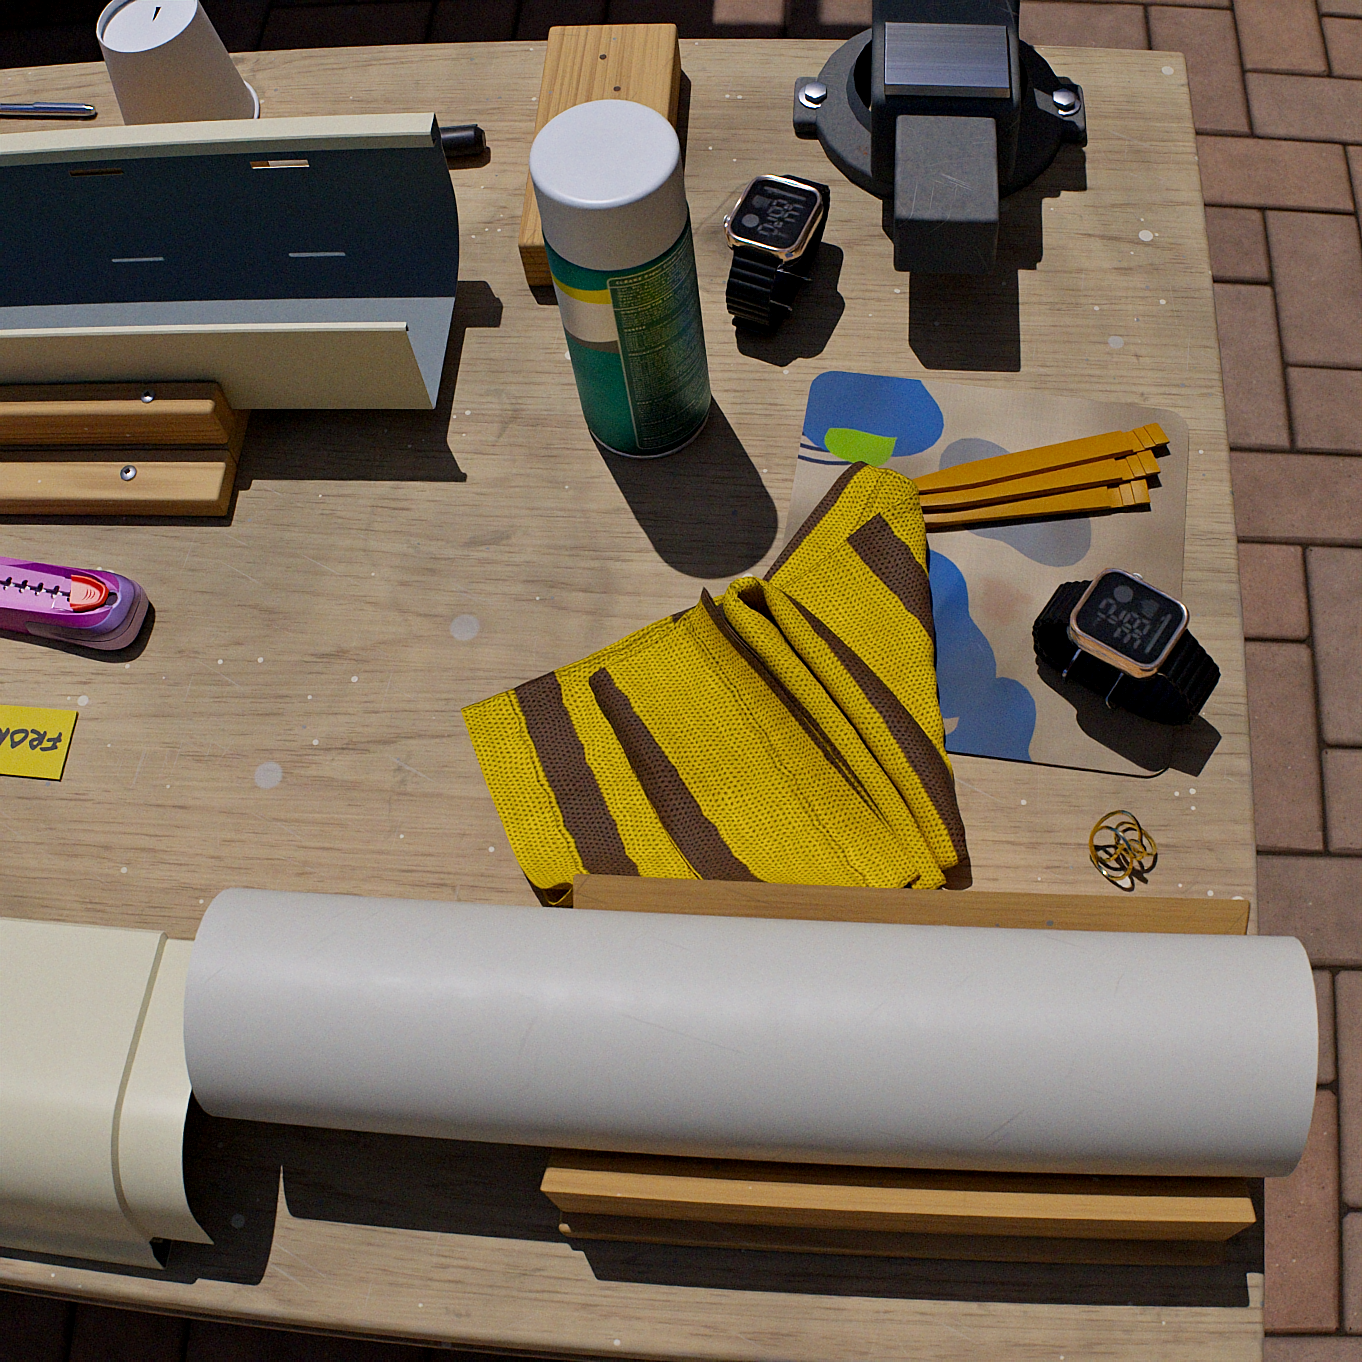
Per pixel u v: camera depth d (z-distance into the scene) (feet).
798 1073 1.970
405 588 2.709
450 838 2.526
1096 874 2.417
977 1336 2.163
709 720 2.518
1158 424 2.698
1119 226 2.896
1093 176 2.947
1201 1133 1.932
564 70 3.003
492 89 3.153
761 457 2.754
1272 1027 1.921
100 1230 2.202
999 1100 1.947
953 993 1.979
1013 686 2.543
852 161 2.948
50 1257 2.304
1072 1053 1.937
